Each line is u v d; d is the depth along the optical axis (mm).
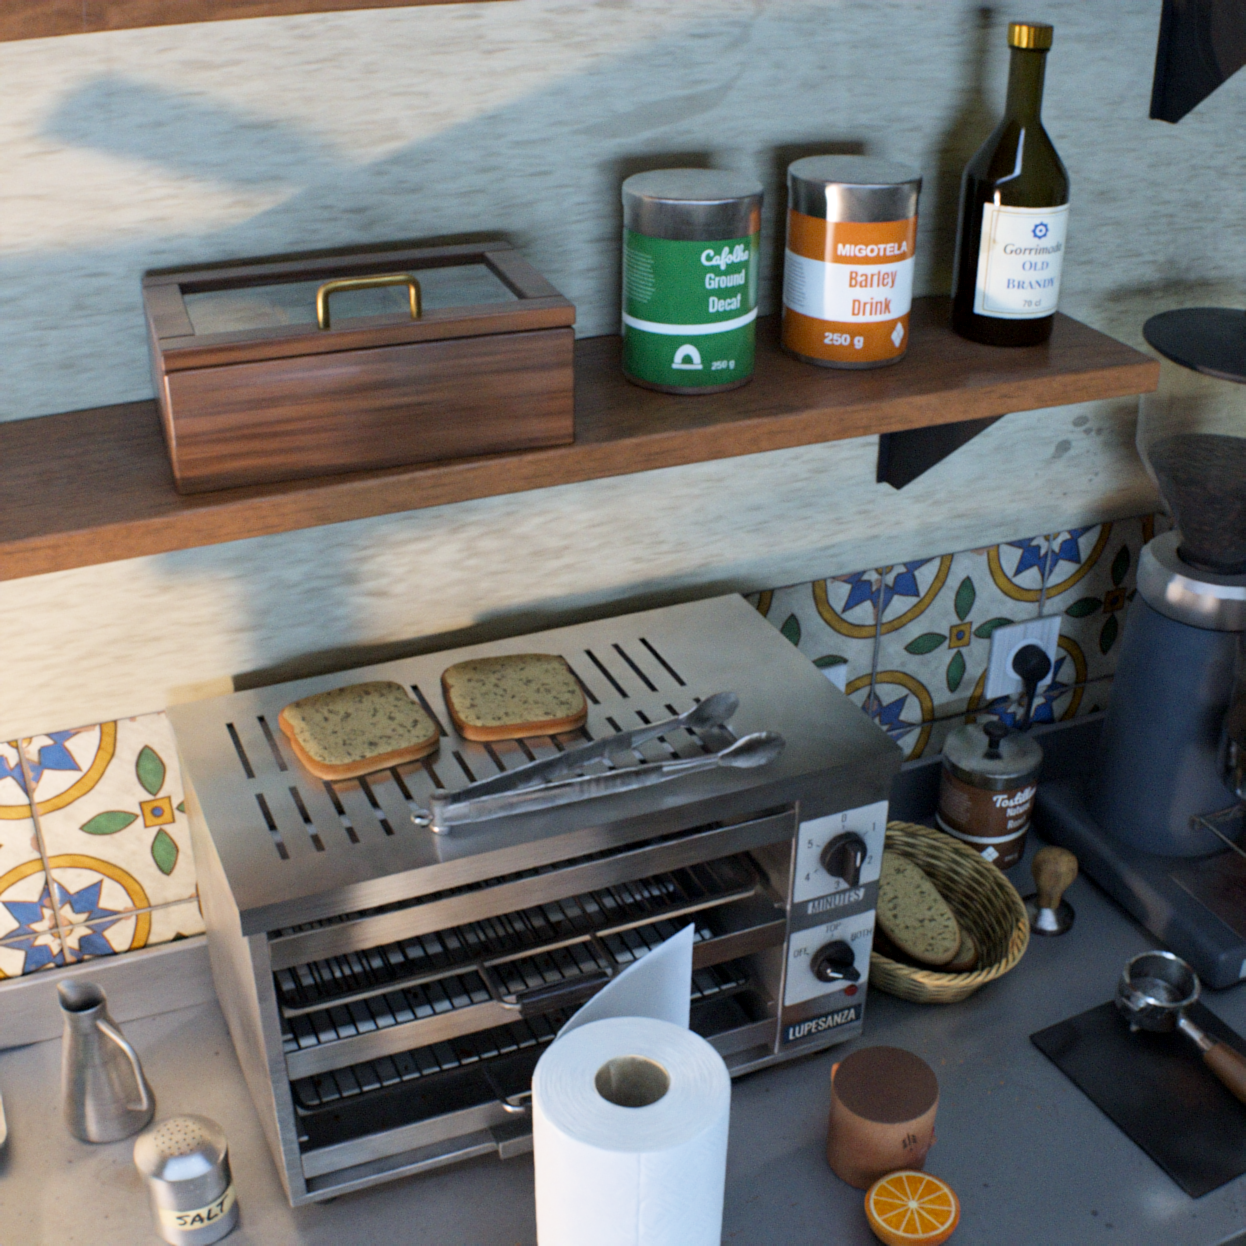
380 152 1170
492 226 1234
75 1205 1209
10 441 1108
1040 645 1678
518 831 1130
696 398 1190
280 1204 1222
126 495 1028
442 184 1202
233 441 1023
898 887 1502
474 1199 1234
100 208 1104
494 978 1418
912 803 1683
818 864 1254
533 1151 1281
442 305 1156
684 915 1474
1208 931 1453
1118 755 1558
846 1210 1229
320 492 1041
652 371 1192
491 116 1193
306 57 1115
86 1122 1262
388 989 1206
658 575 1449
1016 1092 1343
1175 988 1391
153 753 1319
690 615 1411
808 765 1208
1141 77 1417
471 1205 1229
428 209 1206
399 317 1036
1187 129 1466
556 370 1079
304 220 1170
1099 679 1757
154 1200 1160
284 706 1269
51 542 979
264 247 1167
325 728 1218
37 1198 1213
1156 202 1490
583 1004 1391
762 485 1451
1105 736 1584
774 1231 1211
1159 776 1527
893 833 1581
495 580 1381
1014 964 1402
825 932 1294
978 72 1346
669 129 1256
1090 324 1524
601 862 1161
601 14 1190
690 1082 976
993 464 1552
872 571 1550
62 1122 1287
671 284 1153
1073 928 1537
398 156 1177
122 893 1367
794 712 1274
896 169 1216
